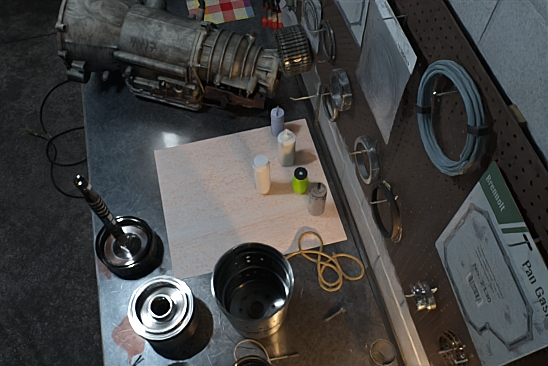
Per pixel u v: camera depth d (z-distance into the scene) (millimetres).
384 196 1527
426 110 1030
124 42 2225
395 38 1094
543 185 762
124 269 1971
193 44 2191
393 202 1399
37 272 2997
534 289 805
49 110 3600
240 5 2806
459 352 1169
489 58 880
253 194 2214
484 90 861
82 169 3350
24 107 3617
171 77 2306
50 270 3002
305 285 2008
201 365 1864
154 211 2183
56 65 3813
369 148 1492
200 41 2192
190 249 2090
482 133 849
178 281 1854
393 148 1357
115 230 1863
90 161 2316
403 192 1357
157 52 2222
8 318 2864
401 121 1258
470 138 871
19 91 3692
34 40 3946
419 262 1357
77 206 3213
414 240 1357
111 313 1965
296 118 2418
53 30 3997
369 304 1966
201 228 2137
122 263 2007
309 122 2405
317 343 1896
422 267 1343
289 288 1689
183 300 1849
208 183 2246
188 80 2286
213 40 2221
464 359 1172
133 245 2028
